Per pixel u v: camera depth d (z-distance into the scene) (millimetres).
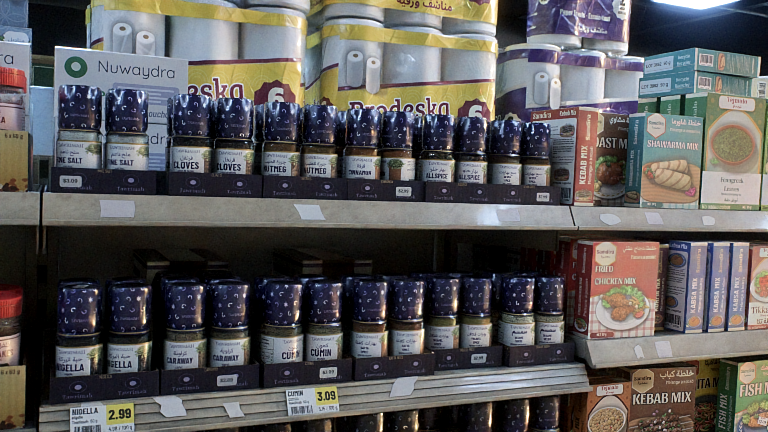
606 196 1132
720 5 7090
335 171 918
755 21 8505
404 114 946
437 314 948
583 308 1030
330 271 1061
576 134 1050
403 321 907
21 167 762
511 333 982
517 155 1023
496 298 1025
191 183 837
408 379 898
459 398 915
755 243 1197
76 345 759
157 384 788
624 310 1040
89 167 796
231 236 1207
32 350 1041
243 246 1216
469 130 986
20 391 731
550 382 975
